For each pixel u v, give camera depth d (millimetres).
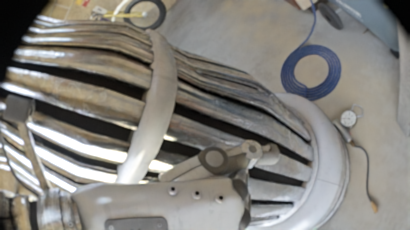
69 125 149
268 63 937
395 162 455
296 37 833
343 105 633
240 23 1174
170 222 119
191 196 126
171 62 213
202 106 233
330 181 426
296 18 846
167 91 191
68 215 92
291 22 867
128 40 191
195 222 125
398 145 454
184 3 2140
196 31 1600
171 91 194
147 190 121
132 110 175
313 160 436
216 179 139
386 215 443
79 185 200
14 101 79
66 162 167
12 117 81
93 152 170
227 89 276
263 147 176
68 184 189
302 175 398
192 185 130
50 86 127
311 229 498
